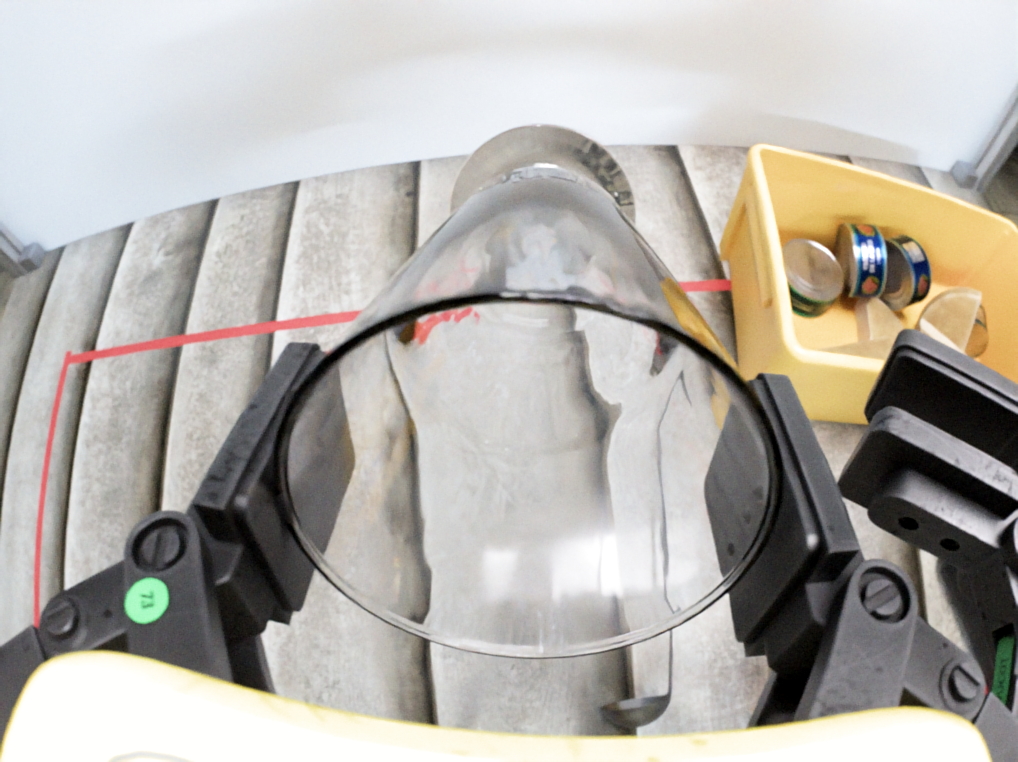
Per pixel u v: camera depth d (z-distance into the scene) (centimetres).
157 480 52.6
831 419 50.8
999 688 6.1
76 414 56.5
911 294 48.9
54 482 52.7
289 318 60.0
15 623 44.6
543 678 43.8
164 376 57.9
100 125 51.7
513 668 44.3
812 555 6.3
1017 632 6.2
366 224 65.0
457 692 43.6
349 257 63.0
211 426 55.0
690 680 42.8
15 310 65.2
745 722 40.5
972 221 46.7
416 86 57.9
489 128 65.2
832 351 50.3
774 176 50.8
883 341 48.9
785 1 45.7
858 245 49.3
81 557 48.8
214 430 54.8
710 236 62.0
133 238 68.1
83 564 48.5
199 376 57.6
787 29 49.4
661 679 43.1
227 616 6.7
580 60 55.9
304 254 63.7
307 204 67.2
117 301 63.3
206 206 69.0
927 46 46.3
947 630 41.0
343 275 62.0
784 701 6.5
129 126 53.5
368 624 46.4
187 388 57.1
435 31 51.0
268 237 65.3
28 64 38.1
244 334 59.5
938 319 47.5
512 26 51.2
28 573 47.6
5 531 49.9
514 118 63.9
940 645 5.3
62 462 53.8
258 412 7.8
